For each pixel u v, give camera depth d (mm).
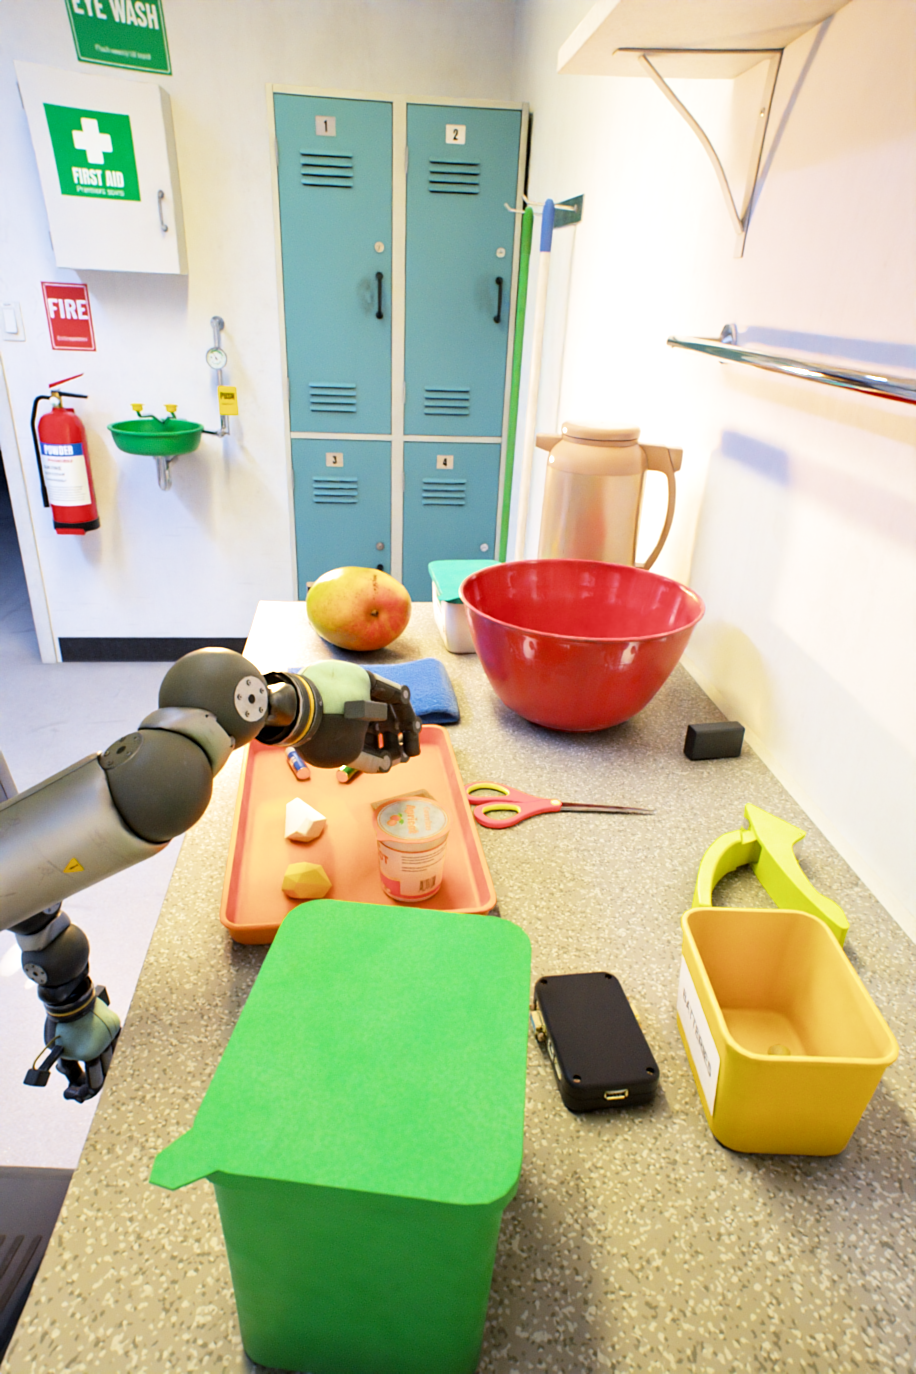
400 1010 427
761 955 612
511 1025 421
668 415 1300
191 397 2950
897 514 747
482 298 2479
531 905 731
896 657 749
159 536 3147
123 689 3128
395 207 2360
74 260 2615
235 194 2705
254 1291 395
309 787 882
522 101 2466
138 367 2895
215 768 594
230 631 3332
